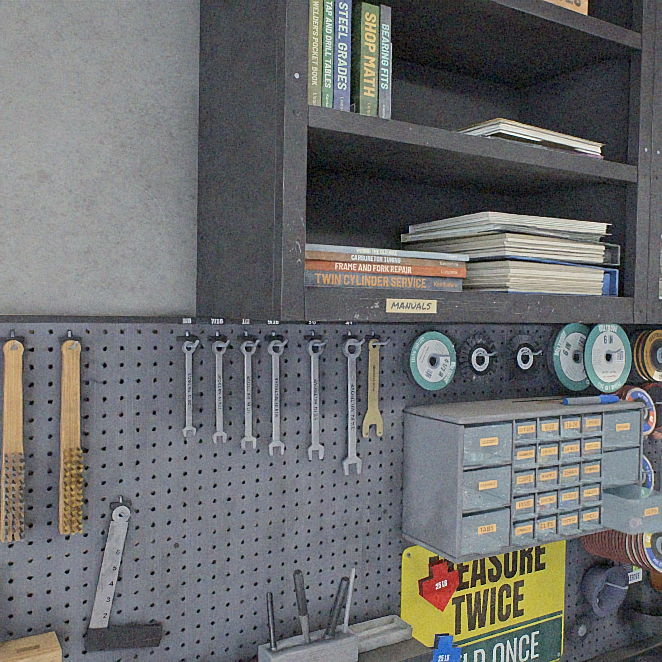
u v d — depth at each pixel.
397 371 1.313
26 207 0.992
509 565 1.476
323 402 1.237
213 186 1.038
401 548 1.331
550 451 1.302
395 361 1.309
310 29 0.905
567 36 1.119
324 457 1.236
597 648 1.638
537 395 1.507
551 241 1.092
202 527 1.123
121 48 1.052
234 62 0.967
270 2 0.866
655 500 1.734
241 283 0.944
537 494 1.363
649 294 1.202
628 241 1.193
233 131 0.970
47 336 0.993
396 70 1.279
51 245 1.011
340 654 1.154
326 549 1.245
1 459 0.968
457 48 1.221
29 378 0.983
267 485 1.180
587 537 1.561
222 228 1.006
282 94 0.836
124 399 1.052
